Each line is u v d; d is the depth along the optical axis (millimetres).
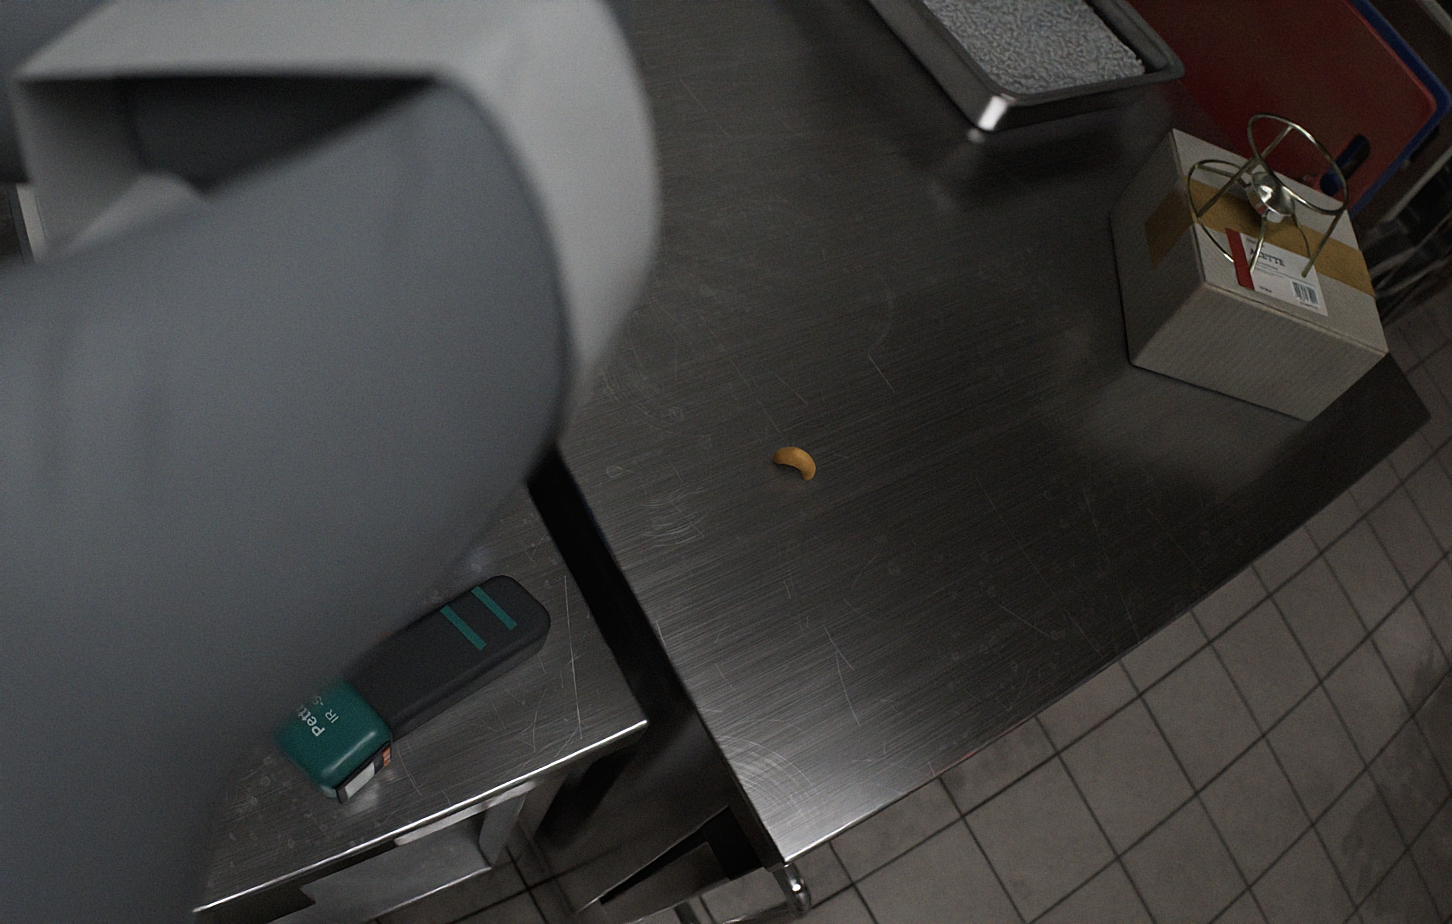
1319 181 1090
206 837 96
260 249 89
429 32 113
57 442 76
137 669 82
